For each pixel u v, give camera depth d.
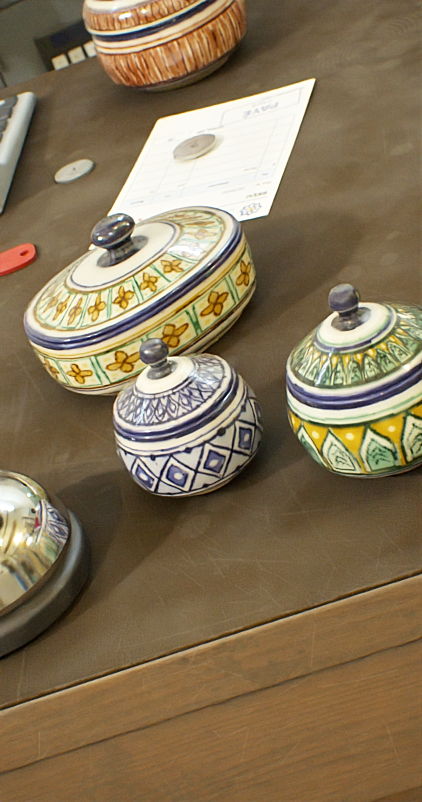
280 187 0.801
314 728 0.562
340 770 0.573
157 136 0.913
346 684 0.552
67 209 0.874
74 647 0.556
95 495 0.630
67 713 0.547
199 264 0.677
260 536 0.570
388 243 0.714
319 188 0.785
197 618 0.545
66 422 0.685
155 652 0.538
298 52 0.943
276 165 0.823
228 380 0.589
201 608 0.549
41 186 0.915
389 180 0.765
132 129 0.937
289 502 0.581
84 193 0.884
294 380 0.560
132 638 0.549
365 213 0.746
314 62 0.921
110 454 0.651
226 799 0.577
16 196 0.916
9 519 0.564
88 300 0.674
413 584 0.527
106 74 1.031
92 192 0.881
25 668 0.557
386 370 0.541
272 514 0.579
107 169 0.901
